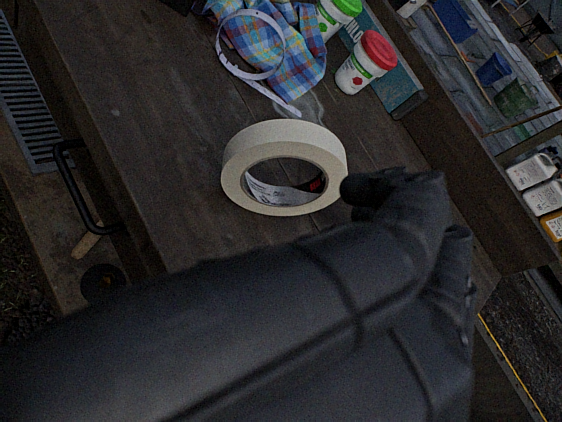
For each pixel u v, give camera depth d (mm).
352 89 592
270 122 298
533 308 2490
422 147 667
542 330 2410
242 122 429
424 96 619
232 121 420
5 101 874
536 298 2589
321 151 295
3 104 868
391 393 56
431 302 77
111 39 372
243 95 453
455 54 4235
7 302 881
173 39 425
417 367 59
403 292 58
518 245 602
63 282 788
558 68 7415
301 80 538
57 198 858
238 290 51
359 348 57
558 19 11335
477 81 4094
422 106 648
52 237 815
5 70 908
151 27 413
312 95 545
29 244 822
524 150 2527
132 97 354
